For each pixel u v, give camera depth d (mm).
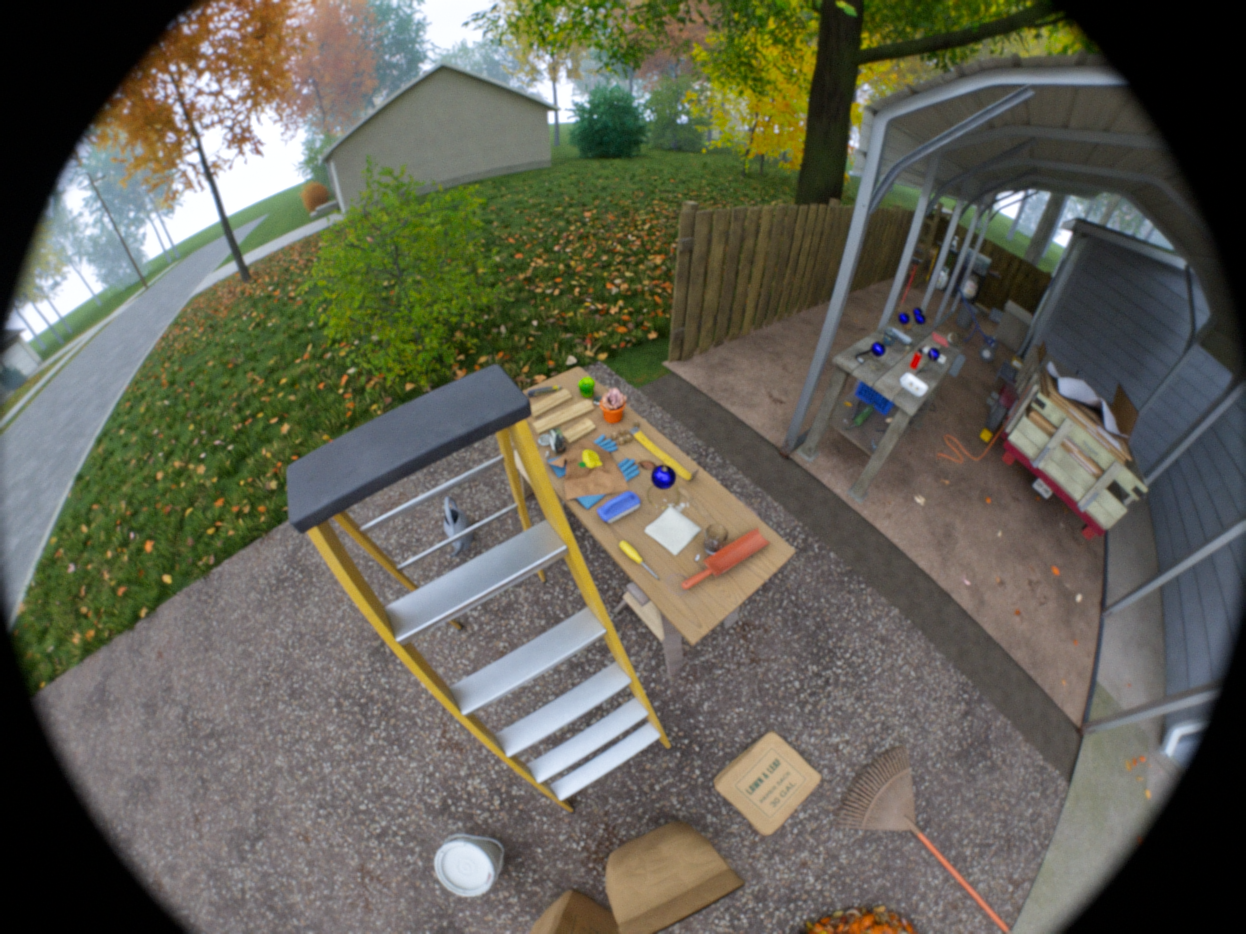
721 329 3573
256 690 1558
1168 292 1769
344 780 1351
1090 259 2498
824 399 2466
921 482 2679
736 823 1351
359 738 1521
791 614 2063
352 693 1673
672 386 3394
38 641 1161
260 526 2327
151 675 1390
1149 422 2485
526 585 2187
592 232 6290
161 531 2188
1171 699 714
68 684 1078
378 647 1875
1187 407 1953
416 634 620
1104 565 1982
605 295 4486
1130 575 1869
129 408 3651
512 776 1501
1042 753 1241
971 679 1679
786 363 3640
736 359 3644
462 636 1963
